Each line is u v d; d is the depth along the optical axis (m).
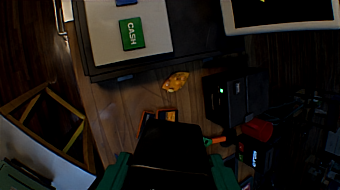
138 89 0.475
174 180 0.209
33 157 0.478
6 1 0.908
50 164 0.506
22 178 0.380
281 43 2.190
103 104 0.442
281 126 2.225
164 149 0.160
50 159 0.505
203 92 0.563
